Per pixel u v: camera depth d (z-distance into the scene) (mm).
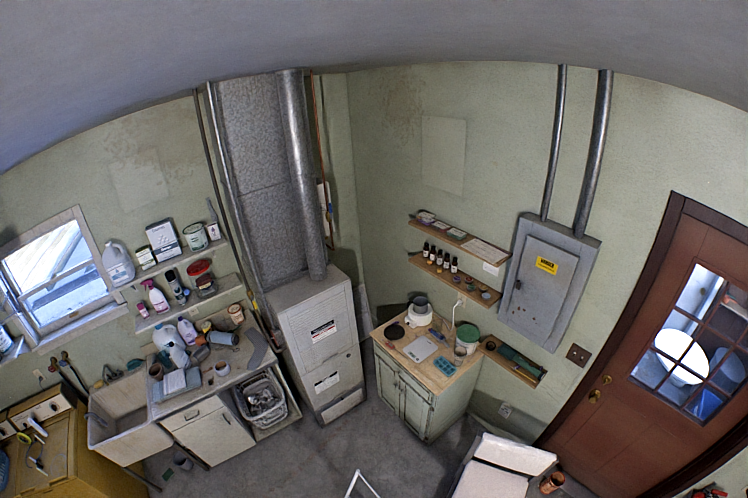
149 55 322
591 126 835
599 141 789
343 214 2368
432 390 1529
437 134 1464
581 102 826
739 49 103
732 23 74
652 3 137
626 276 912
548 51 600
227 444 1748
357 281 2784
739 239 473
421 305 2013
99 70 274
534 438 1634
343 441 2070
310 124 1871
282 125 1291
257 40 454
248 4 251
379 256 2430
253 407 2185
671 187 663
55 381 1219
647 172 723
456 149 1407
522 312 1297
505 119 1120
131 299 1521
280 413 2064
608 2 183
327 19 387
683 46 201
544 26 362
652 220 761
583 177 942
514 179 1209
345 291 1700
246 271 1957
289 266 1653
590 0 196
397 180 1881
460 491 1312
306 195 1406
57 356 1212
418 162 1663
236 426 1739
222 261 1872
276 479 1781
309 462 1915
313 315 1622
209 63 565
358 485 1759
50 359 1169
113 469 1242
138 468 1572
